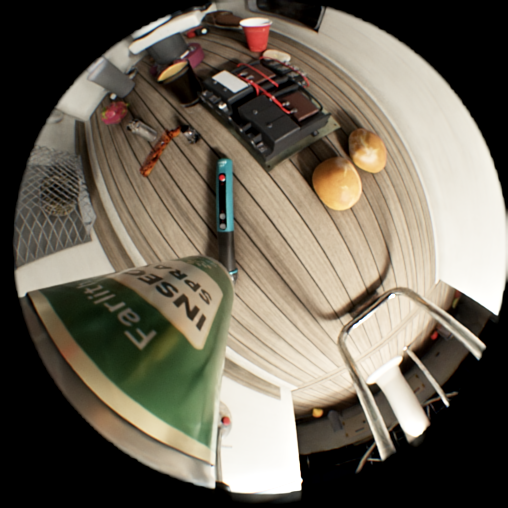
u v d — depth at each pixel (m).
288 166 0.252
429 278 0.304
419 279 0.304
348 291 0.310
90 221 0.176
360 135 0.189
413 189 0.242
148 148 0.239
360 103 0.197
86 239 0.175
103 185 0.261
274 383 0.405
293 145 0.239
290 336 0.343
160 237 0.289
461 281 0.168
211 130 0.235
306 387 0.433
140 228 0.285
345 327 0.297
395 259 0.289
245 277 0.304
